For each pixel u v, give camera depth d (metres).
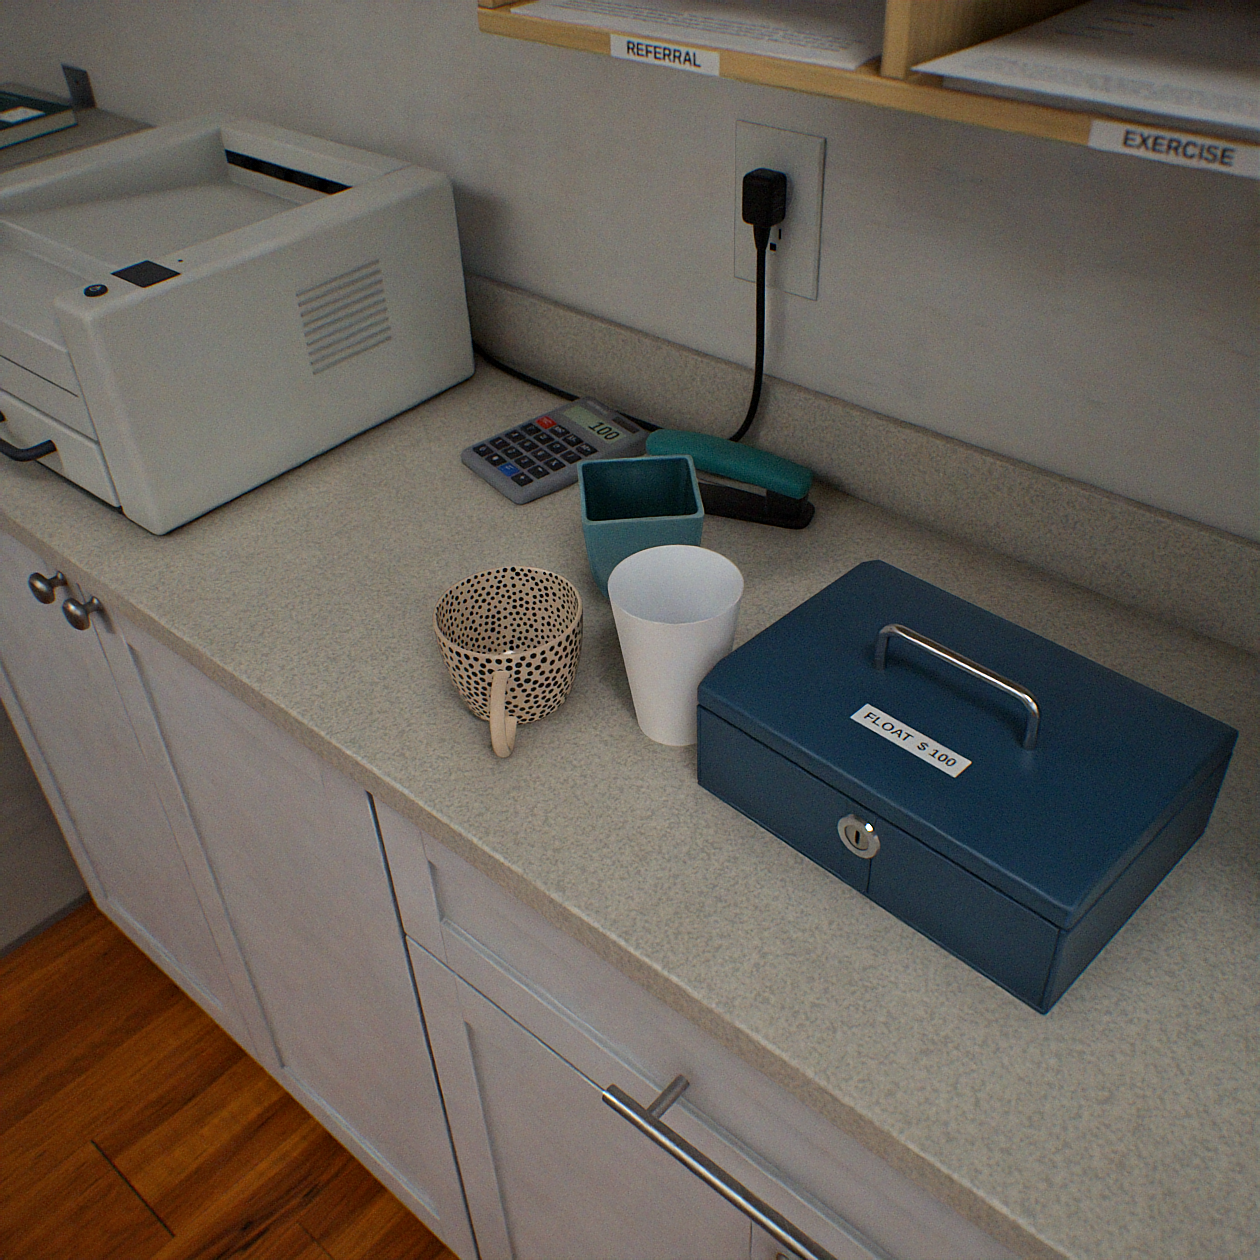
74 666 1.266
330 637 0.940
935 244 0.910
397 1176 1.385
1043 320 0.882
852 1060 0.645
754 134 0.962
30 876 1.813
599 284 1.163
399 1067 1.189
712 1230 0.875
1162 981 0.675
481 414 1.205
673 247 1.080
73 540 1.058
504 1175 1.134
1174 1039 0.647
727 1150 0.780
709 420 1.134
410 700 0.880
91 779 1.453
